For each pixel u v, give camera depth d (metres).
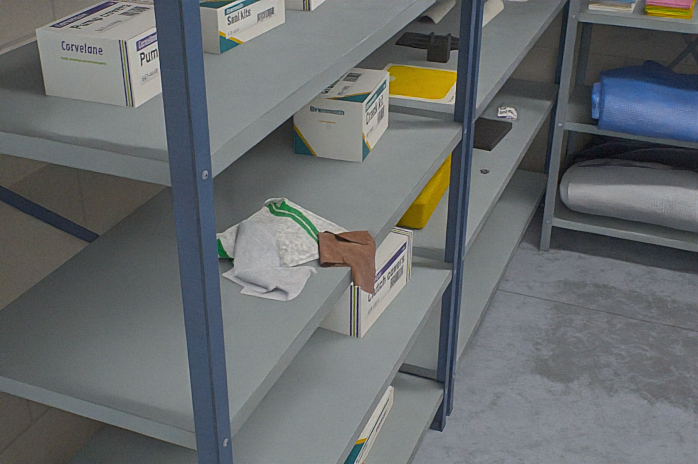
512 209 3.569
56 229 1.616
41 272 1.599
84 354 1.380
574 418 2.704
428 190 2.597
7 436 1.596
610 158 3.548
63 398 1.302
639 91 3.171
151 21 1.215
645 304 3.251
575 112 3.392
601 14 3.098
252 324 1.454
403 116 2.254
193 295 1.109
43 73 1.208
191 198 1.041
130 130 1.116
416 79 2.492
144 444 1.790
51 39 1.178
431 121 2.226
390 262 2.178
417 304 2.238
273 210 1.756
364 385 1.957
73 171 1.630
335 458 1.759
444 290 2.347
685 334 3.089
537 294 3.305
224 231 1.725
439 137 2.137
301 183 1.913
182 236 1.072
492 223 3.466
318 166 1.989
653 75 3.322
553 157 3.389
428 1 1.741
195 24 0.962
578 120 3.321
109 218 1.762
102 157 1.069
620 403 2.766
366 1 1.666
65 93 1.210
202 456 1.238
